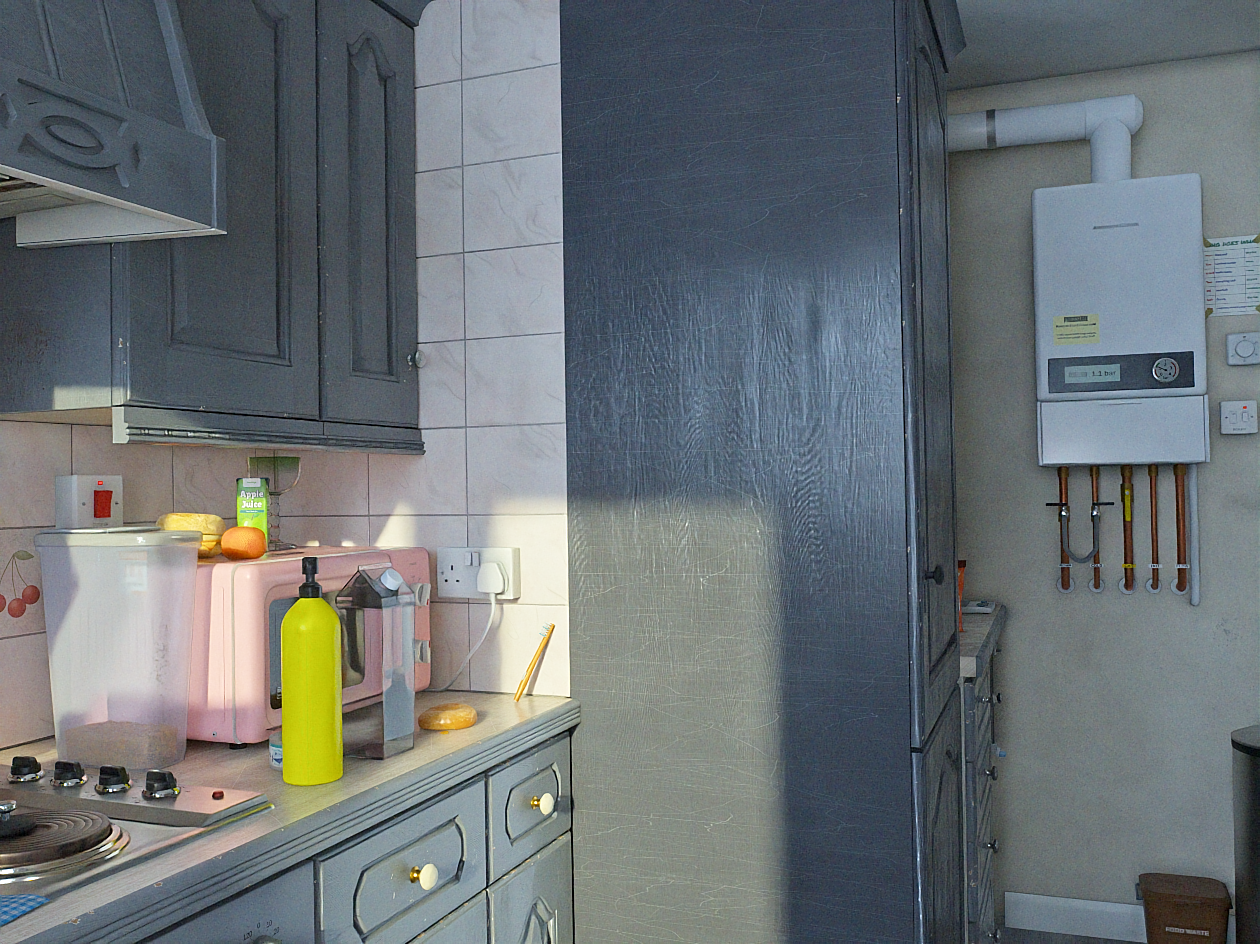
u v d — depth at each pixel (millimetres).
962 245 3195
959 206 3199
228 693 1476
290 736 1324
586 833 1842
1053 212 2836
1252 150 2927
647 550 1808
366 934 1311
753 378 1747
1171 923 2800
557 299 1870
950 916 1952
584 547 1849
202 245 1469
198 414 1455
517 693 1824
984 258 3172
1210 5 2644
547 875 1750
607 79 1843
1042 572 3106
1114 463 2799
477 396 1923
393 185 1898
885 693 1667
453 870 1486
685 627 1783
